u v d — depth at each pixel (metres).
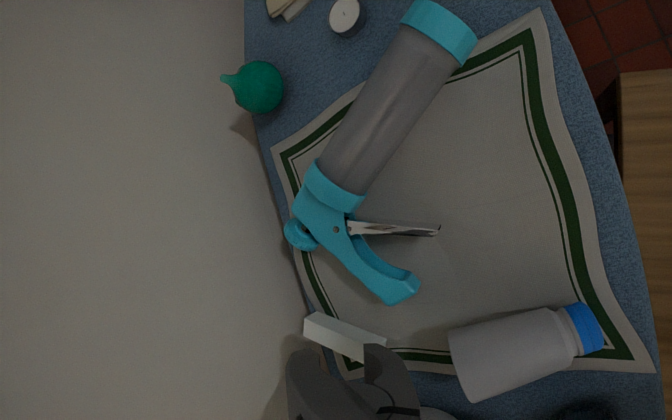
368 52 0.294
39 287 0.207
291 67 0.348
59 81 0.250
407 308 0.309
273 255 0.416
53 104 0.243
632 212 0.269
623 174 0.269
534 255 0.237
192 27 0.402
